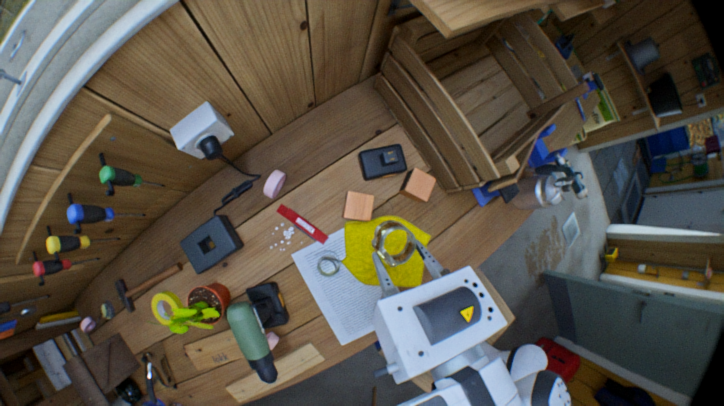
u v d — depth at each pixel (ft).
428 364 0.612
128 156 1.016
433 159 1.896
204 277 2.030
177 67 0.832
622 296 2.183
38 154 0.547
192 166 1.611
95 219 0.949
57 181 0.723
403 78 1.565
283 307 1.923
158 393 1.947
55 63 0.426
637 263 3.487
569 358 3.324
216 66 0.987
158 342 1.960
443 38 1.690
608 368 2.309
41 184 0.657
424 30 1.405
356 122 2.100
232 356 1.922
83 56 0.502
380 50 1.751
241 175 2.076
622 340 2.092
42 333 1.543
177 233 2.050
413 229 2.041
